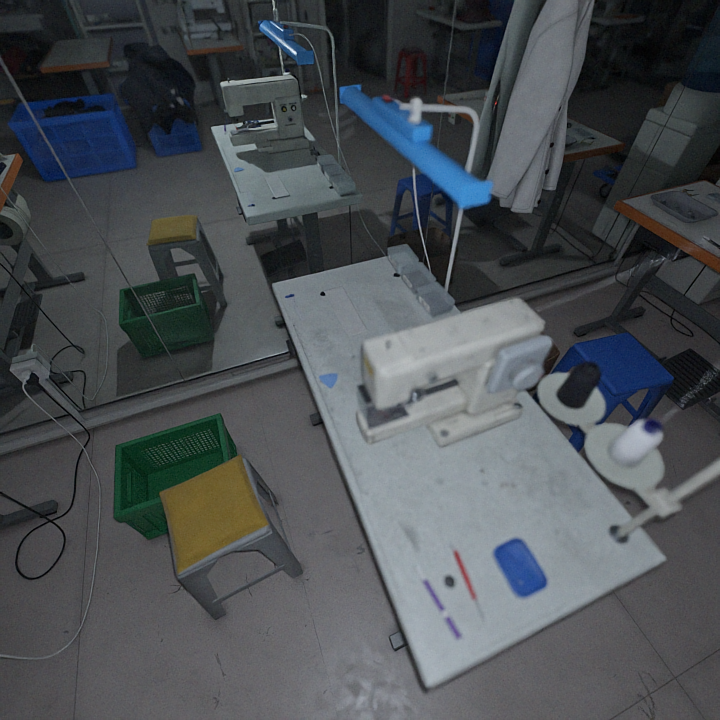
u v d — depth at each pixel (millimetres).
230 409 1951
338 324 1251
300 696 1234
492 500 874
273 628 1352
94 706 1222
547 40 1286
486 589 759
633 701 1220
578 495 880
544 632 1339
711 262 1496
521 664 1282
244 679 1262
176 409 1954
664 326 2318
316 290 1365
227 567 1479
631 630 1341
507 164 1559
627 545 810
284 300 1331
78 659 1299
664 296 2050
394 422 893
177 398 1925
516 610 736
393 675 1266
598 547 808
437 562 791
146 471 1666
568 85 1486
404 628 725
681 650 1304
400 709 1212
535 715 1201
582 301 2472
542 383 865
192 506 1146
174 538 1093
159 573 1467
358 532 1559
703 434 1840
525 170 1553
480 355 785
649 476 726
